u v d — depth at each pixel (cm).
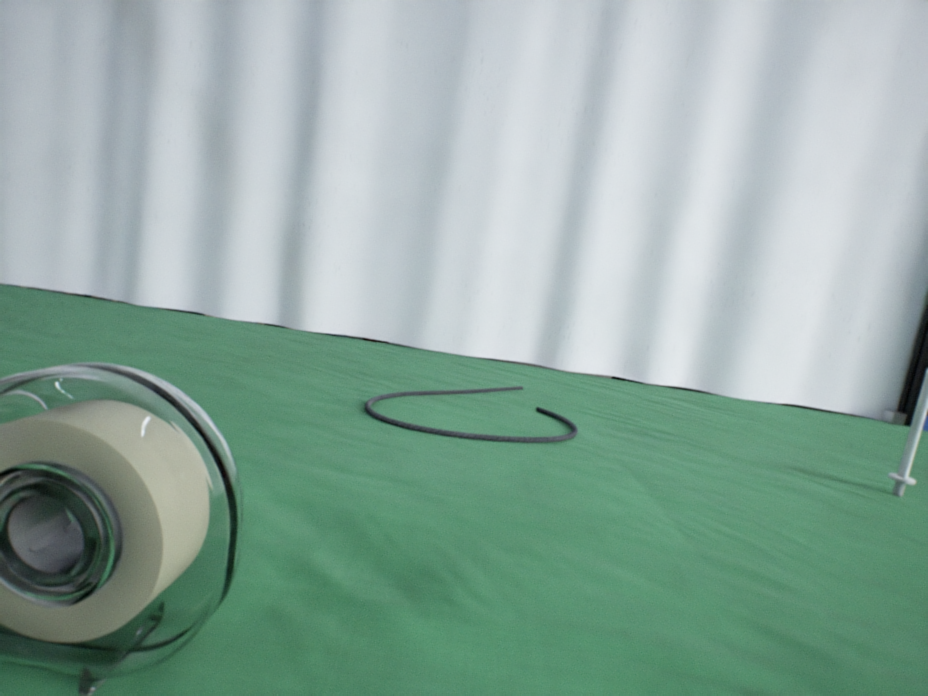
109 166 71.6
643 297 72.7
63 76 69.9
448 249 70.5
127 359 41.1
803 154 68.1
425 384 49.2
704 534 24.9
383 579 17.3
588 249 70.7
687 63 68.0
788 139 68.0
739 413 60.2
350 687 12.7
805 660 16.5
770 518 28.4
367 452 28.8
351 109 68.9
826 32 66.1
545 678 14.0
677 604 18.5
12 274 72.5
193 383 37.2
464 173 69.1
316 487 23.4
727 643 16.7
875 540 27.5
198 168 71.4
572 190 70.7
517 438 34.9
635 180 70.7
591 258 71.0
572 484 28.8
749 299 70.9
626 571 20.3
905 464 36.1
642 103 69.0
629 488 29.6
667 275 71.4
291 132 70.1
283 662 13.1
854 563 24.3
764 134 69.1
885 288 71.8
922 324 70.2
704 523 26.2
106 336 48.4
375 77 69.3
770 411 65.2
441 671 13.6
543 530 22.7
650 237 71.7
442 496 24.6
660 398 62.1
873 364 72.9
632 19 66.5
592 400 54.2
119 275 72.9
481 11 66.3
